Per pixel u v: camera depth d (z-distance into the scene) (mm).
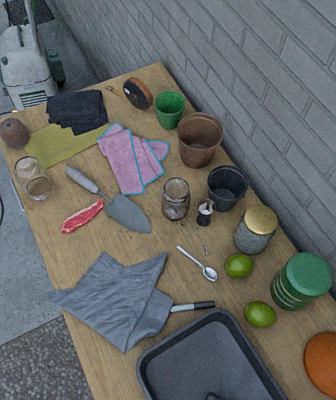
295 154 882
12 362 1705
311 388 857
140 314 917
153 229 1045
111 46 1938
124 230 1044
